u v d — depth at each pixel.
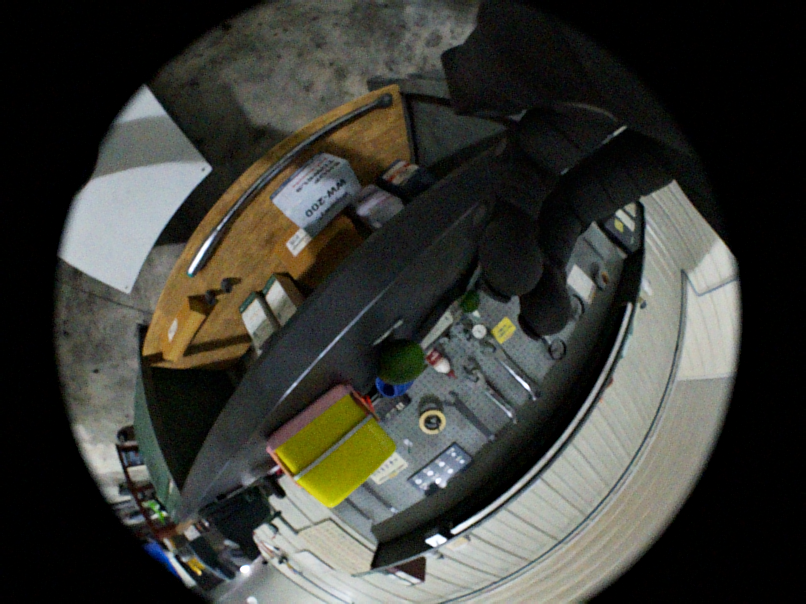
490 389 0.717
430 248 0.159
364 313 0.156
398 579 0.382
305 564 0.614
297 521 0.750
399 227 0.167
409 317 0.283
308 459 0.181
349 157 0.644
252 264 0.684
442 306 0.392
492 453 0.687
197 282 0.505
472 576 0.459
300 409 0.209
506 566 0.441
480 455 0.695
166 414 0.418
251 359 1.033
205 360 0.735
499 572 0.428
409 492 0.699
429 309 0.358
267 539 0.702
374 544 0.653
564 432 0.489
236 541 0.163
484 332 0.667
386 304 0.177
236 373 0.922
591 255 0.786
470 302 0.560
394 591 0.476
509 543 0.522
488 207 0.052
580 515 0.441
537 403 0.702
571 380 0.687
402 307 0.221
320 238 0.659
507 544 0.525
